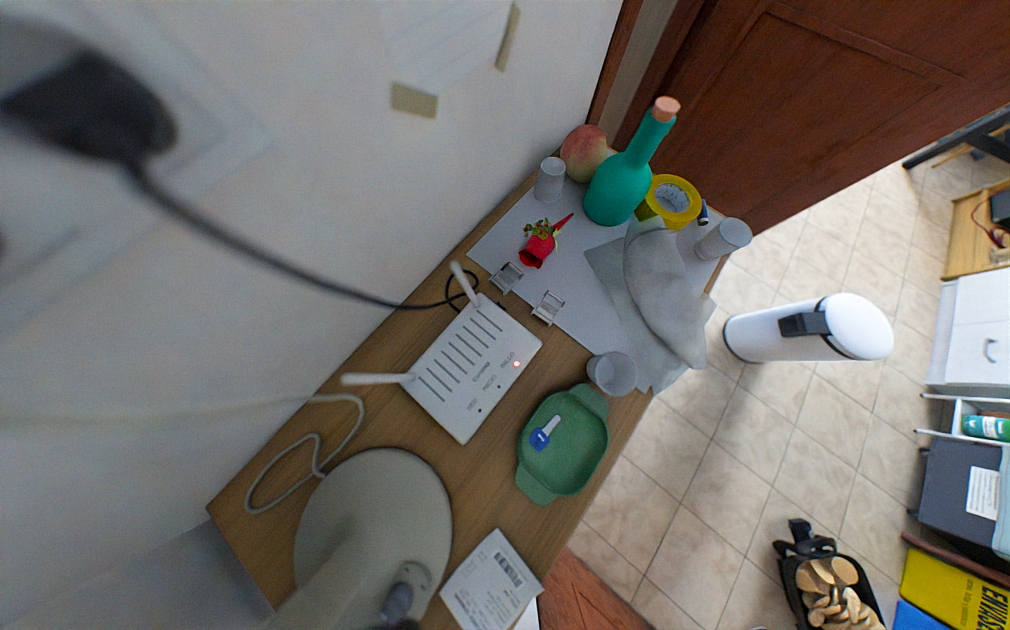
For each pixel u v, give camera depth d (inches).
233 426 8.71
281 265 3.19
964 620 28.58
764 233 54.03
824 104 26.71
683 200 14.22
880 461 39.38
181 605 8.47
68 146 2.45
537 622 19.61
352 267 8.80
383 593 8.22
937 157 63.38
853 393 42.97
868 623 28.58
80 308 4.03
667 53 33.38
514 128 11.42
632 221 14.74
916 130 23.84
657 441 40.36
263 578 9.23
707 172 40.54
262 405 4.56
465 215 12.96
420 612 8.07
